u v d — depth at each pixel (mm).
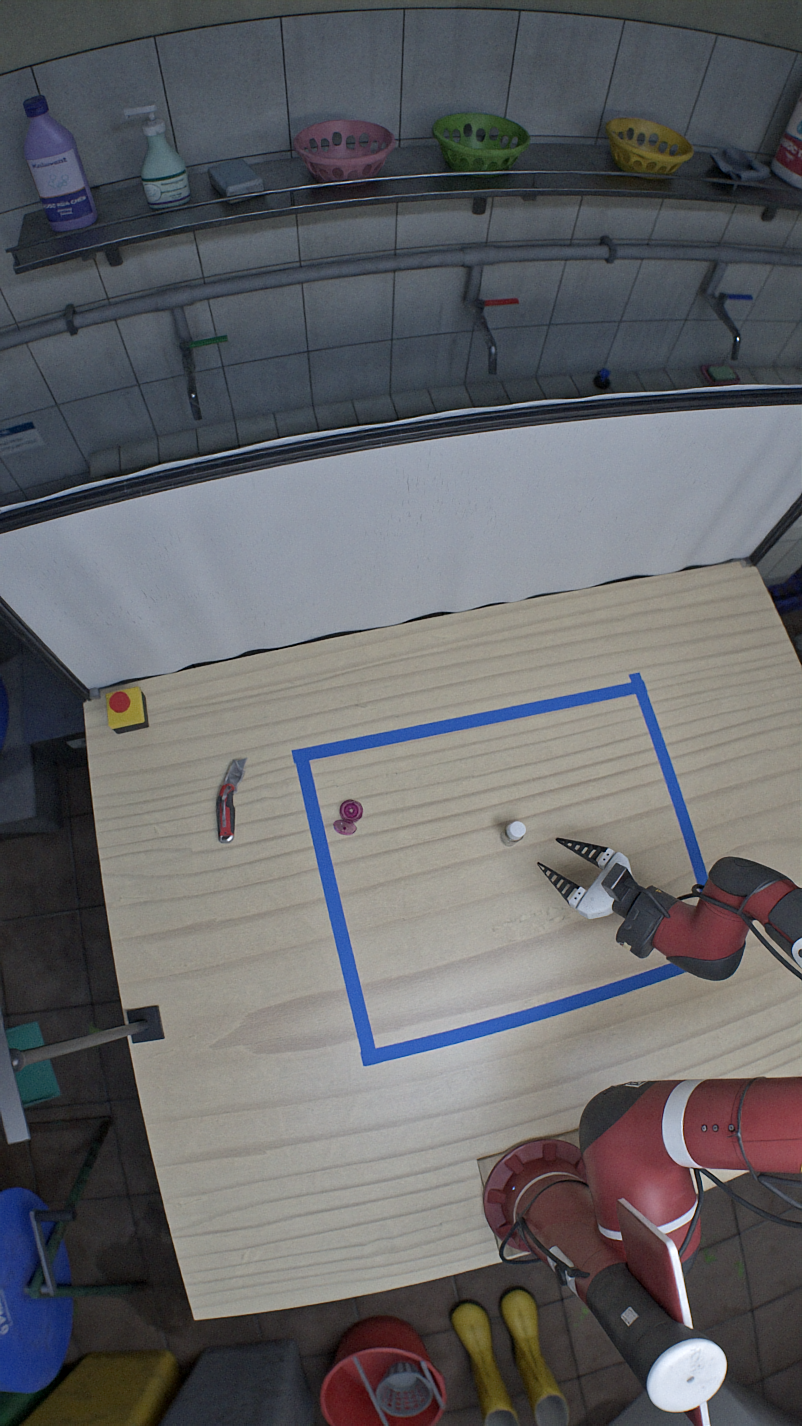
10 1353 964
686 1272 675
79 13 683
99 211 917
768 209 1204
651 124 949
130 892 1208
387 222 1184
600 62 890
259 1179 1039
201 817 1257
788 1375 1455
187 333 1294
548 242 1281
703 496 1165
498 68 897
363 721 1321
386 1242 1001
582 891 1060
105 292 1189
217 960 1169
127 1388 1311
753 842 1238
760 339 1633
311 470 904
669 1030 1122
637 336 1586
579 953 1174
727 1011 1130
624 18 810
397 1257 991
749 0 754
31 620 1056
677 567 1423
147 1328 1570
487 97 950
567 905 1203
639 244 1305
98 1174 1738
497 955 1174
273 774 1286
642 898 980
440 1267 984
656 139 1049
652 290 1440
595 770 1289
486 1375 1390
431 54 862
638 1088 753
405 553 1150
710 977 892
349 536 1071
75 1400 1236
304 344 1448
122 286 1188
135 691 1283
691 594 1423
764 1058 1097
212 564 1058
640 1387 1487
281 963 1169
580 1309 1598
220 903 1204
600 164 976
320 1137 1066
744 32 818
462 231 1230
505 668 1360
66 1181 1725
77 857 2069
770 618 1407
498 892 1212
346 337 1453
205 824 1253
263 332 1389
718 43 841
